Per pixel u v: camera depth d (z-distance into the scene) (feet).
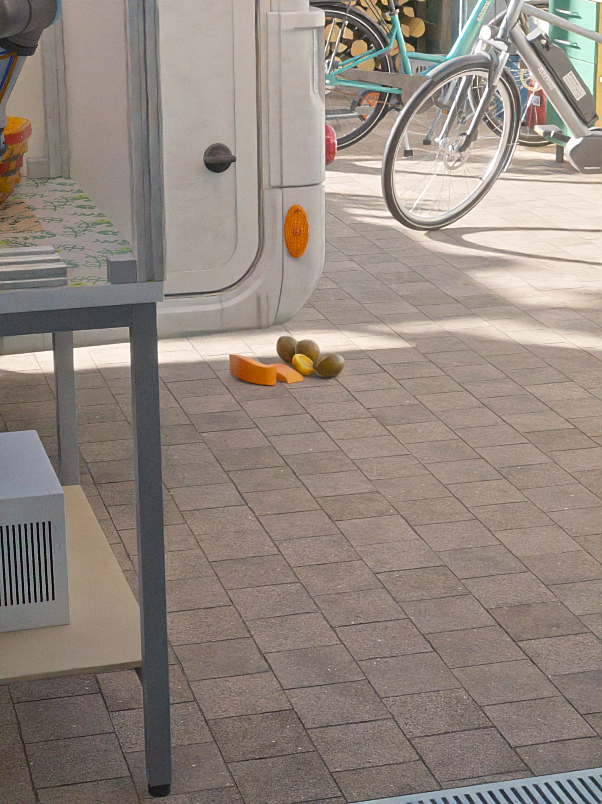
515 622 12.013
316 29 12.470
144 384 9.179
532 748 10.350
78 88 11.143
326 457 15.250
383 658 11.503
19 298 8.848
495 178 24.313
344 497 14.319
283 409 16.543
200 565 13.002
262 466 15.042
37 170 11.764
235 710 10.832
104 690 11.102
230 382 17.387
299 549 13.280
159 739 9.764
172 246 12.613
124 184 9.867
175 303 12.703
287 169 12.605
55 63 11.626
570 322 19.421
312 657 11.524
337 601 12.367
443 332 19.072
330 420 16.217
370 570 12.889
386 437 15.743
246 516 13.941
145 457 9.290
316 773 10.095
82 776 10.084
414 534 13.547
